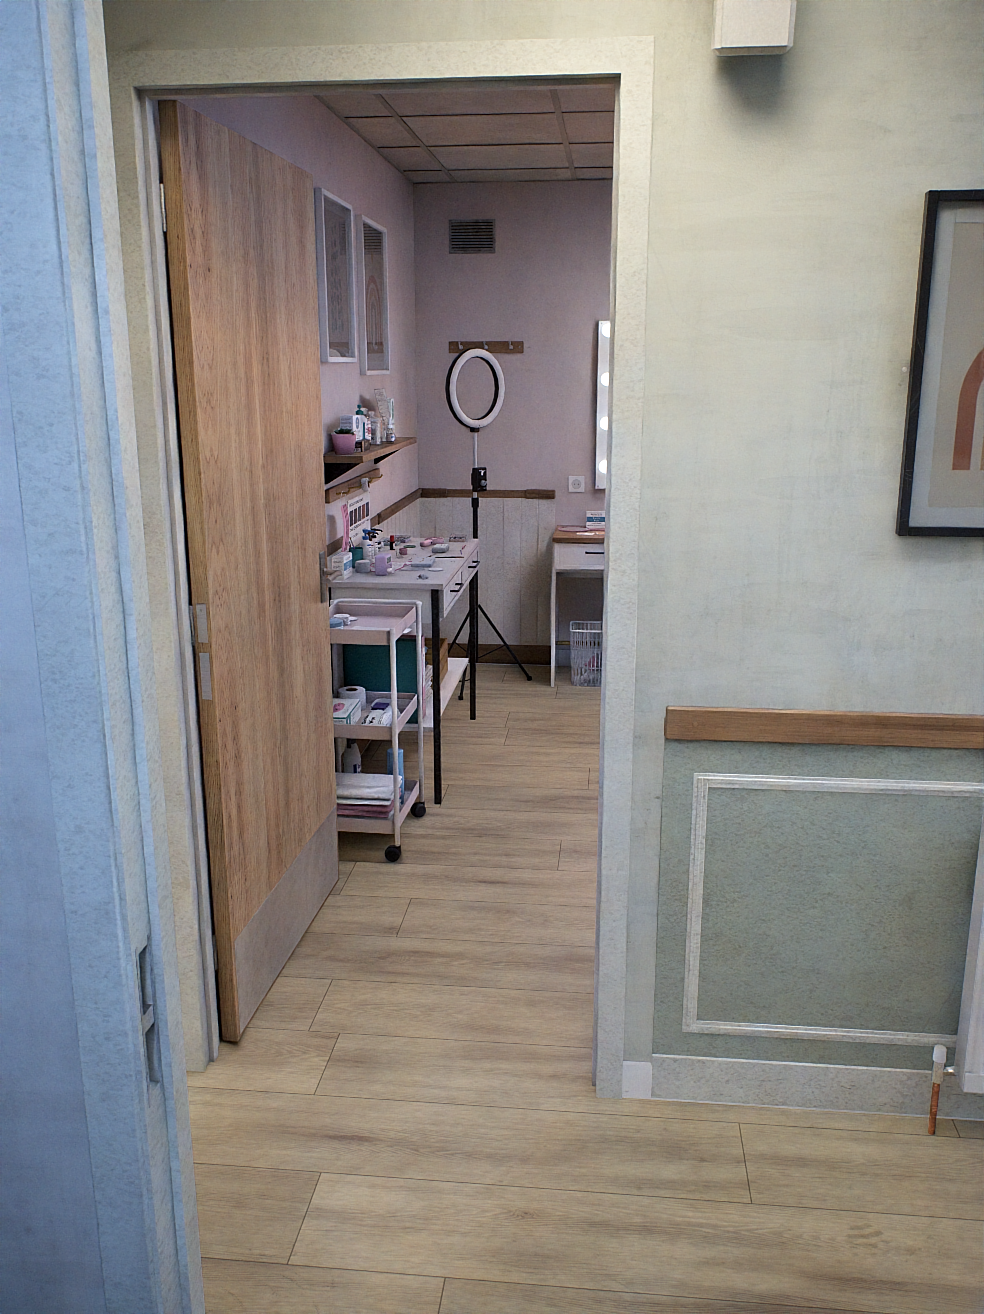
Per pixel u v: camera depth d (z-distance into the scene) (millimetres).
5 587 1032
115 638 1056
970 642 2240
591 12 2032
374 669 4240
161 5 2105
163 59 2116
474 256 5779
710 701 2325
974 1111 2485
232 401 2588
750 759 2343
